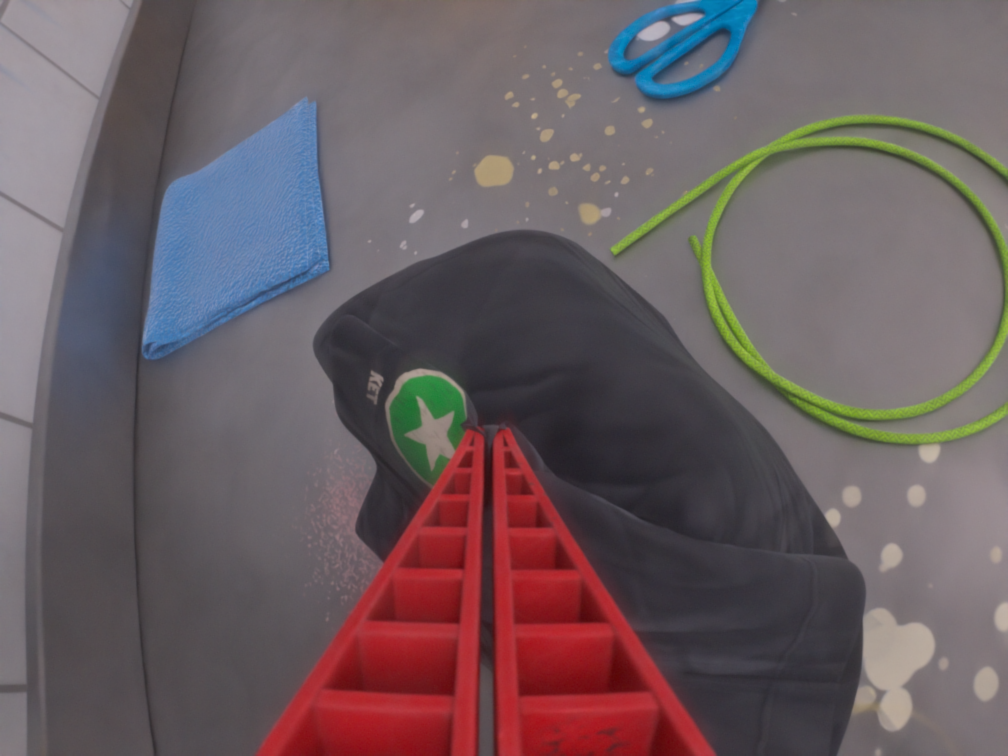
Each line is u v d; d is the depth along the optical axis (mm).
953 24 245
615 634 75
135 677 301
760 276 248
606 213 286
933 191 228
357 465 295
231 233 386
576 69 324
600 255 281
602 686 77
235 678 285
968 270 213
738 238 257
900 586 191
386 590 85
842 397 221
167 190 435
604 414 184
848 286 232
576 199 296
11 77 354
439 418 174
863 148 246
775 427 228
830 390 224
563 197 299
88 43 439
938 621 182
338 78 408
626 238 273
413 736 61
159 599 321
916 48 249
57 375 326
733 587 157
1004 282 205
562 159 307
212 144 449
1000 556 179
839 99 258
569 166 304
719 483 164
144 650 315
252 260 365
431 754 62
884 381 216
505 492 118
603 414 184
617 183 290
